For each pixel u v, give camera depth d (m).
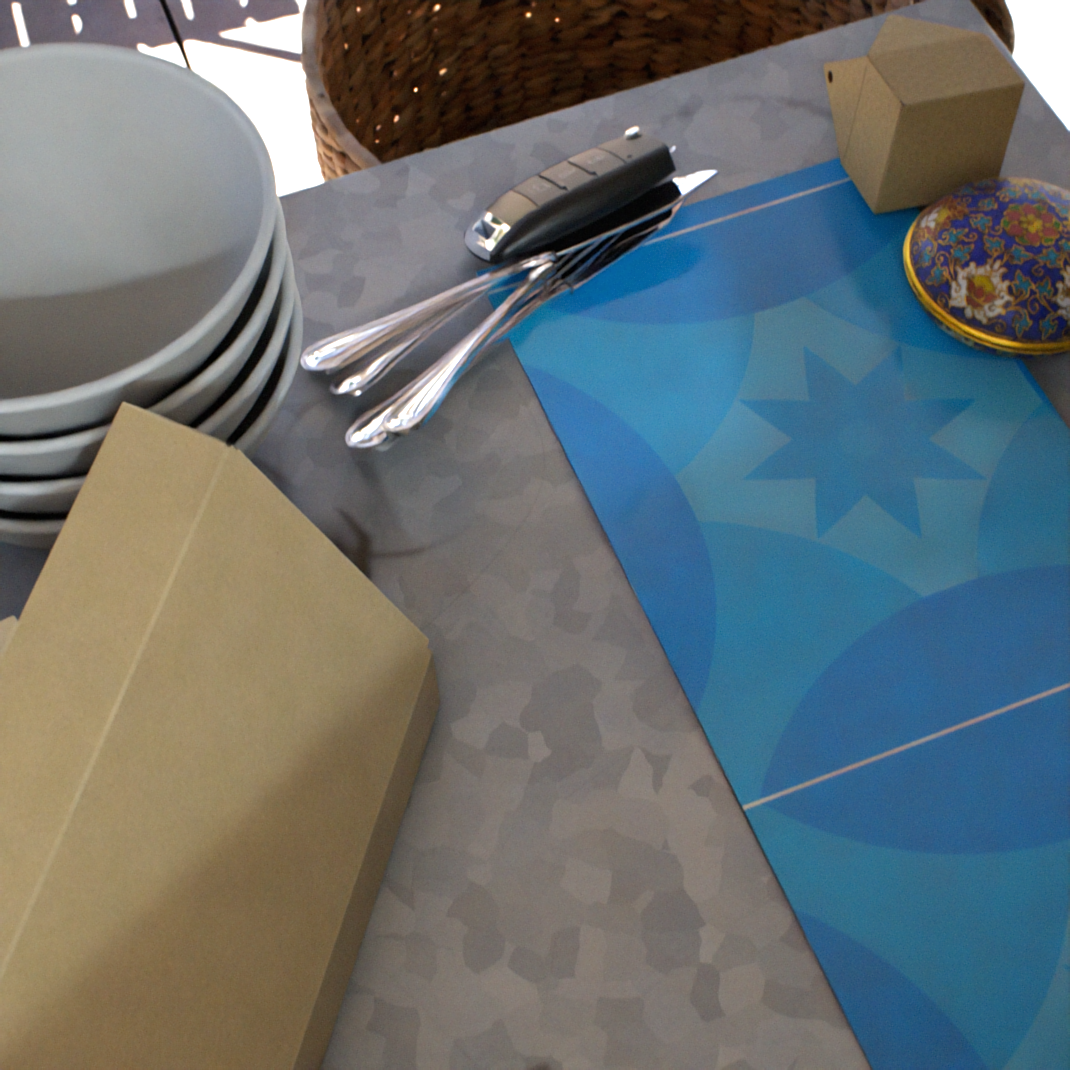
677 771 0.611
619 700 0.626
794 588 0.644
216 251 0.621
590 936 0.581
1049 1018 0.560
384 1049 0.564
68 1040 0.466
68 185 0.645
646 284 0.721
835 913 0.580
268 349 0.604
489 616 0.645
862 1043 0.557
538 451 0.683
